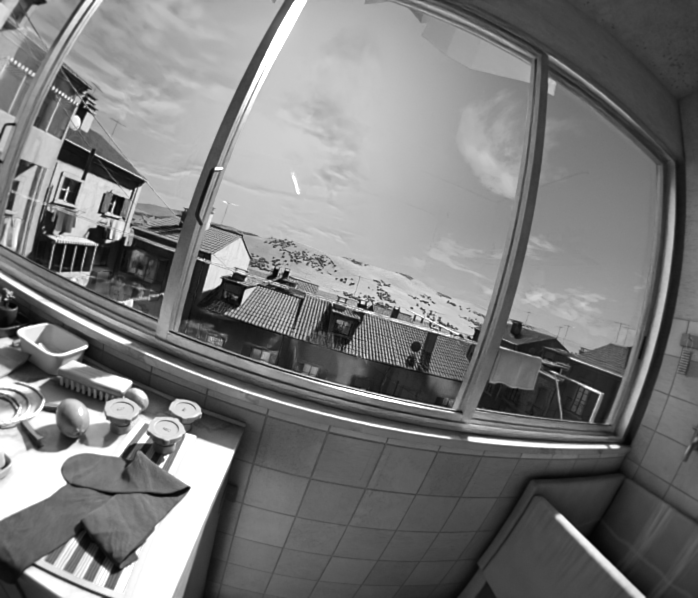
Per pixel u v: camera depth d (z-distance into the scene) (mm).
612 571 257
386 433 576
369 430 573
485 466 611
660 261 744
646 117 652
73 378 407
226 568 568
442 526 609
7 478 179
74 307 564
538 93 657
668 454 502
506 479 618
